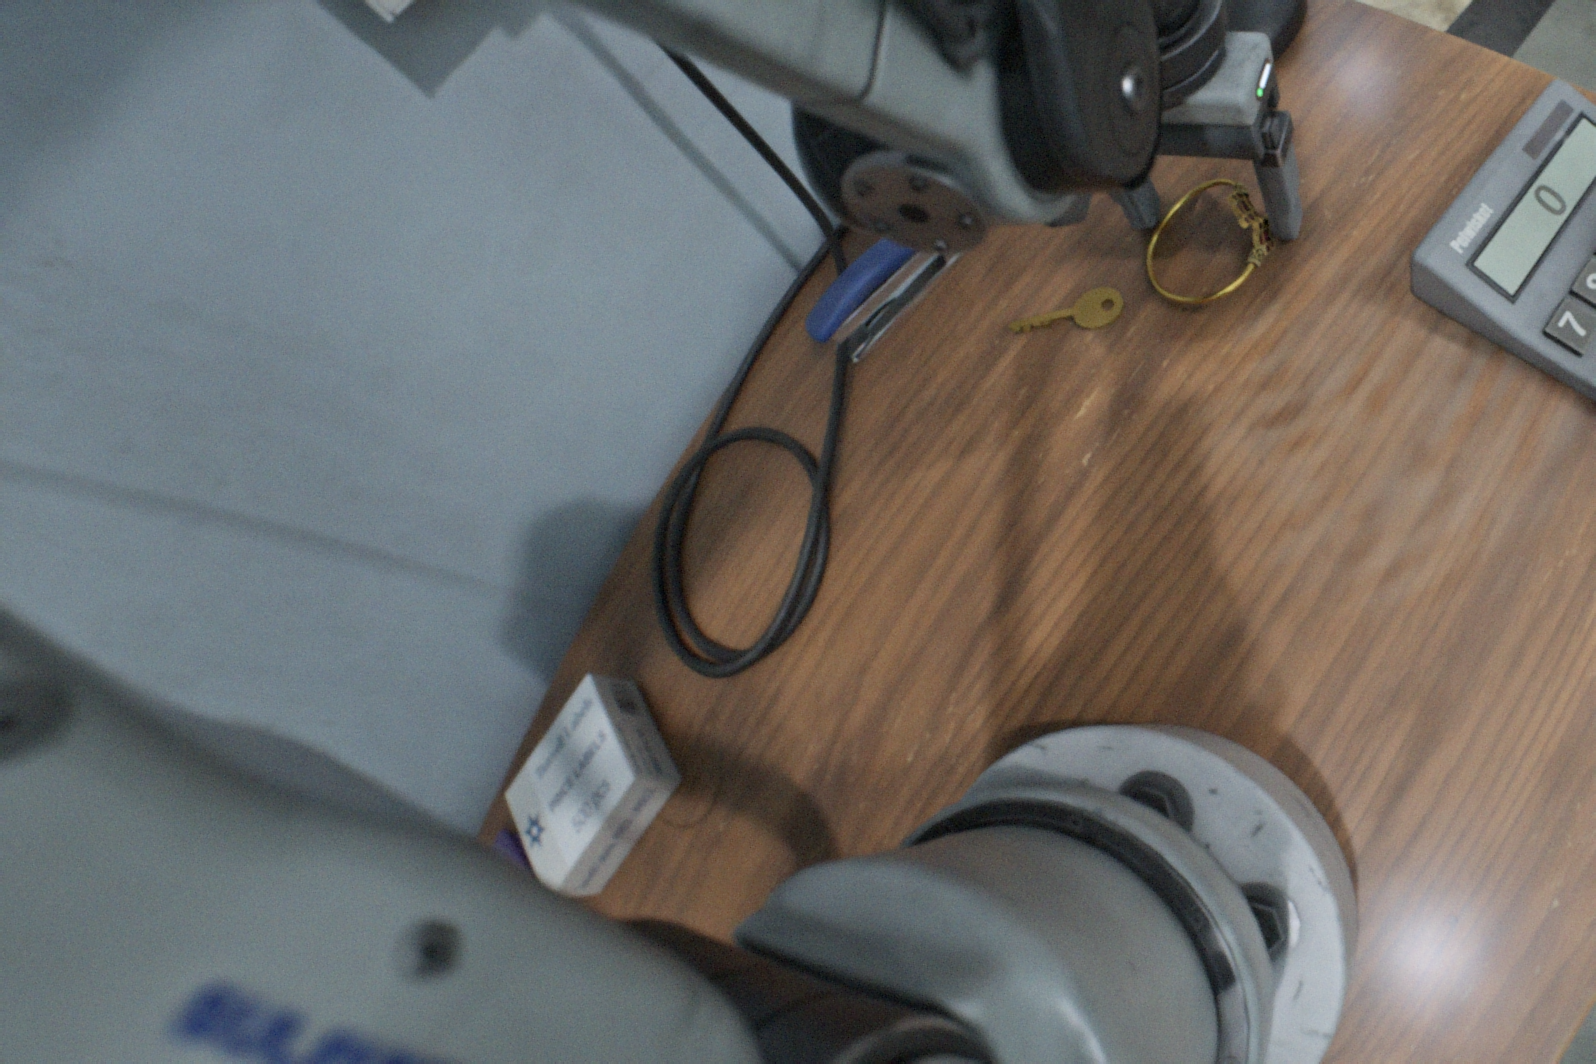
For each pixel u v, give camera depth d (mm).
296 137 95
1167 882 152
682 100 243
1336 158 374
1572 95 353
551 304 211
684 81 240
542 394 216
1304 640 275
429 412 163
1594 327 312
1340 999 183
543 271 203
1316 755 257
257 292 93
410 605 161
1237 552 289
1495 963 225
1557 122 345
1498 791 253
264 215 91
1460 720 265
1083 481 298
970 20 102
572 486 241
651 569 261
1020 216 132
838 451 296
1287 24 393
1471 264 313
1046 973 95
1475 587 287
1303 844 204
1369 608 282
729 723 236
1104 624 273
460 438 179
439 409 168
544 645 234
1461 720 265
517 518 213
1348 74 400
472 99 151
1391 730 262
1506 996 219
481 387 185
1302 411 316
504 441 201
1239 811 207
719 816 217
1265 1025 144
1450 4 1505
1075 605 276
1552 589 287
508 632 212
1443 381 324
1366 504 300
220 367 84
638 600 253
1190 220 356
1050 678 262
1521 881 239
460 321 170
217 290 81
